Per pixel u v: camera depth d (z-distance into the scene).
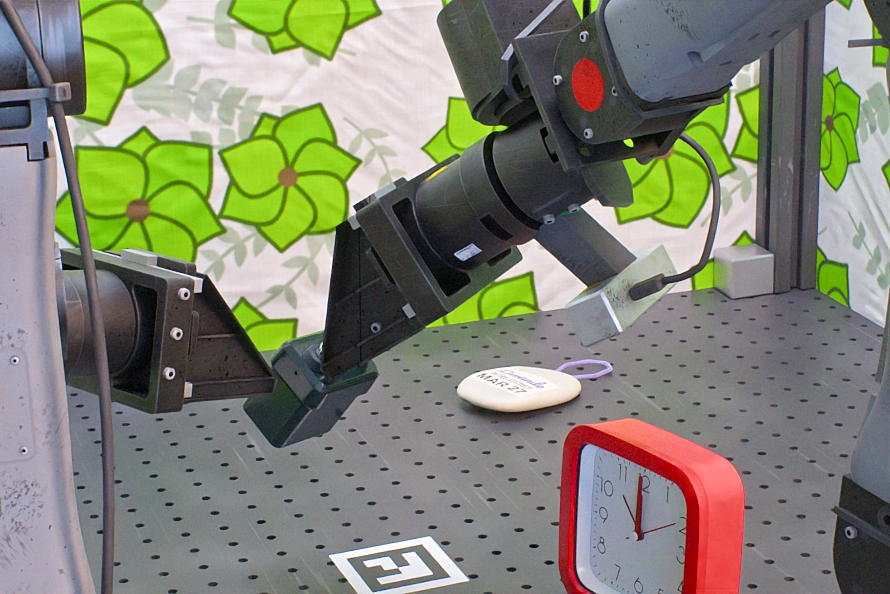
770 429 1.433
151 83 1.520
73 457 1.416
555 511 1.311
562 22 1.060
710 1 0.891
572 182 1.037
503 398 1.456
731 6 0.881
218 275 1.583
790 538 1.264
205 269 1.578
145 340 1.050
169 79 1.524
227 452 1.418
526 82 1.020
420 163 1.613
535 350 1.600
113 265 1.058
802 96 1.677
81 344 1.019
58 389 0.715
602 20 0.956
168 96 1.527
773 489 1.335
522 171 1.044
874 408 0.853
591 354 1.588
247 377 1.115
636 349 1.596
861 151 1.627
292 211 1.588
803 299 1.702
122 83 1.512
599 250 1.058
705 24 0.898
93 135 1.517
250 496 1.346
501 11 1.046
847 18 1.621
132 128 1.525
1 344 0.703
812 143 1.684
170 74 1.523
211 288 1.071
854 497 0.871
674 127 1.007
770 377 1.532
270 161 1.570
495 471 1.375
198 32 1.520
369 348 1.122
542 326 1.653
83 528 1.304
